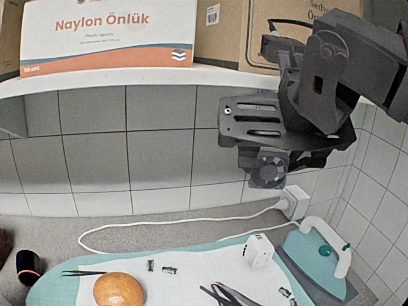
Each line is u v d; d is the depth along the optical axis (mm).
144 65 295
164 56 297
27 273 412
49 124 566
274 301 385
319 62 120
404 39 82
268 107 681
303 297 385
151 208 772
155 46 288
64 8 229
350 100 138
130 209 751
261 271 469
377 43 83
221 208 821
